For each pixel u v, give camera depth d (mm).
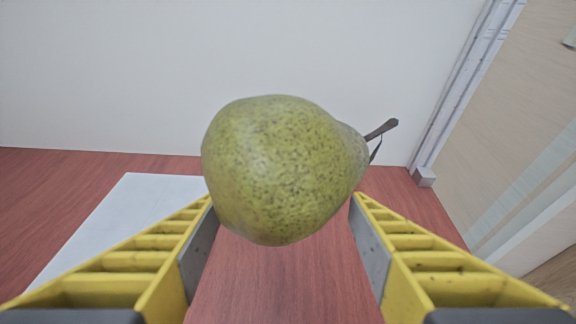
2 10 446
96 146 657
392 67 482
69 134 634
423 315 57
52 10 443
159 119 590
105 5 433
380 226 89
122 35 466
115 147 656
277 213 81
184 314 78
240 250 446
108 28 458
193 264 83
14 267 410
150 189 560
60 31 466
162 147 649
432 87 505
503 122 925
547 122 760
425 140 562
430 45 452
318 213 90
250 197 79
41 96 563
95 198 535
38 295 60
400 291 68
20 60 508
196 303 374
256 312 367
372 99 529
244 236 96
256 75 505
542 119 777
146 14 440
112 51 487
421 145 587
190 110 569
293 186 81
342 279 410
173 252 73
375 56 469
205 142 93
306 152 83
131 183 574
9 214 494
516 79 884
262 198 78
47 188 554
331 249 453
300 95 531
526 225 799
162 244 81
